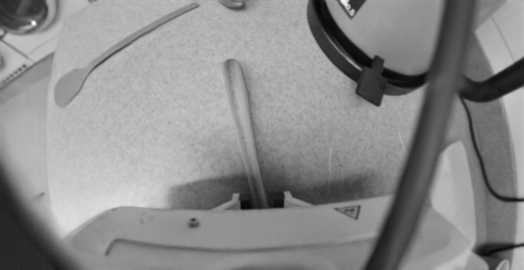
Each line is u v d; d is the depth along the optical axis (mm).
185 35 194
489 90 111
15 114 938
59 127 162
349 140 187
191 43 192
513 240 123
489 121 185
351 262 62
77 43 182
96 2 196
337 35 182
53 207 144
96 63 174
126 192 159
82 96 171
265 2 211
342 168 181
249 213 108
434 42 120
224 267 52
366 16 141
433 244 59
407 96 205
